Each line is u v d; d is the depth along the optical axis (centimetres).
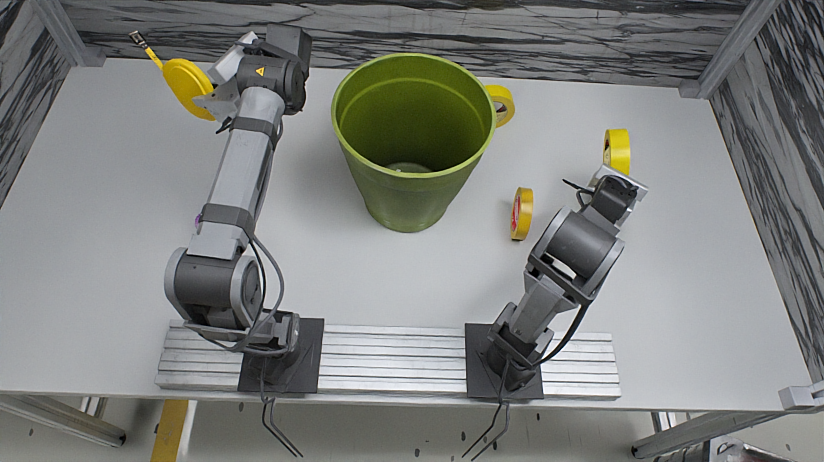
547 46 131.9
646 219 120.3
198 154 122.1
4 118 111.6
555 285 65.3
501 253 113.4
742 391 101.0
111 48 133.7
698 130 135.6
